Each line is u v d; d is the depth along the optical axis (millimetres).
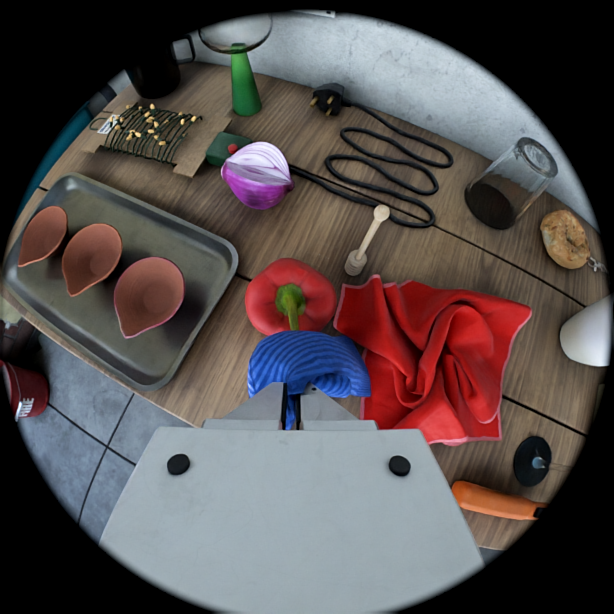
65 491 903
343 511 60
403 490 65
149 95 357
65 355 1043
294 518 58
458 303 276
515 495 238
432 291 299
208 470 69
